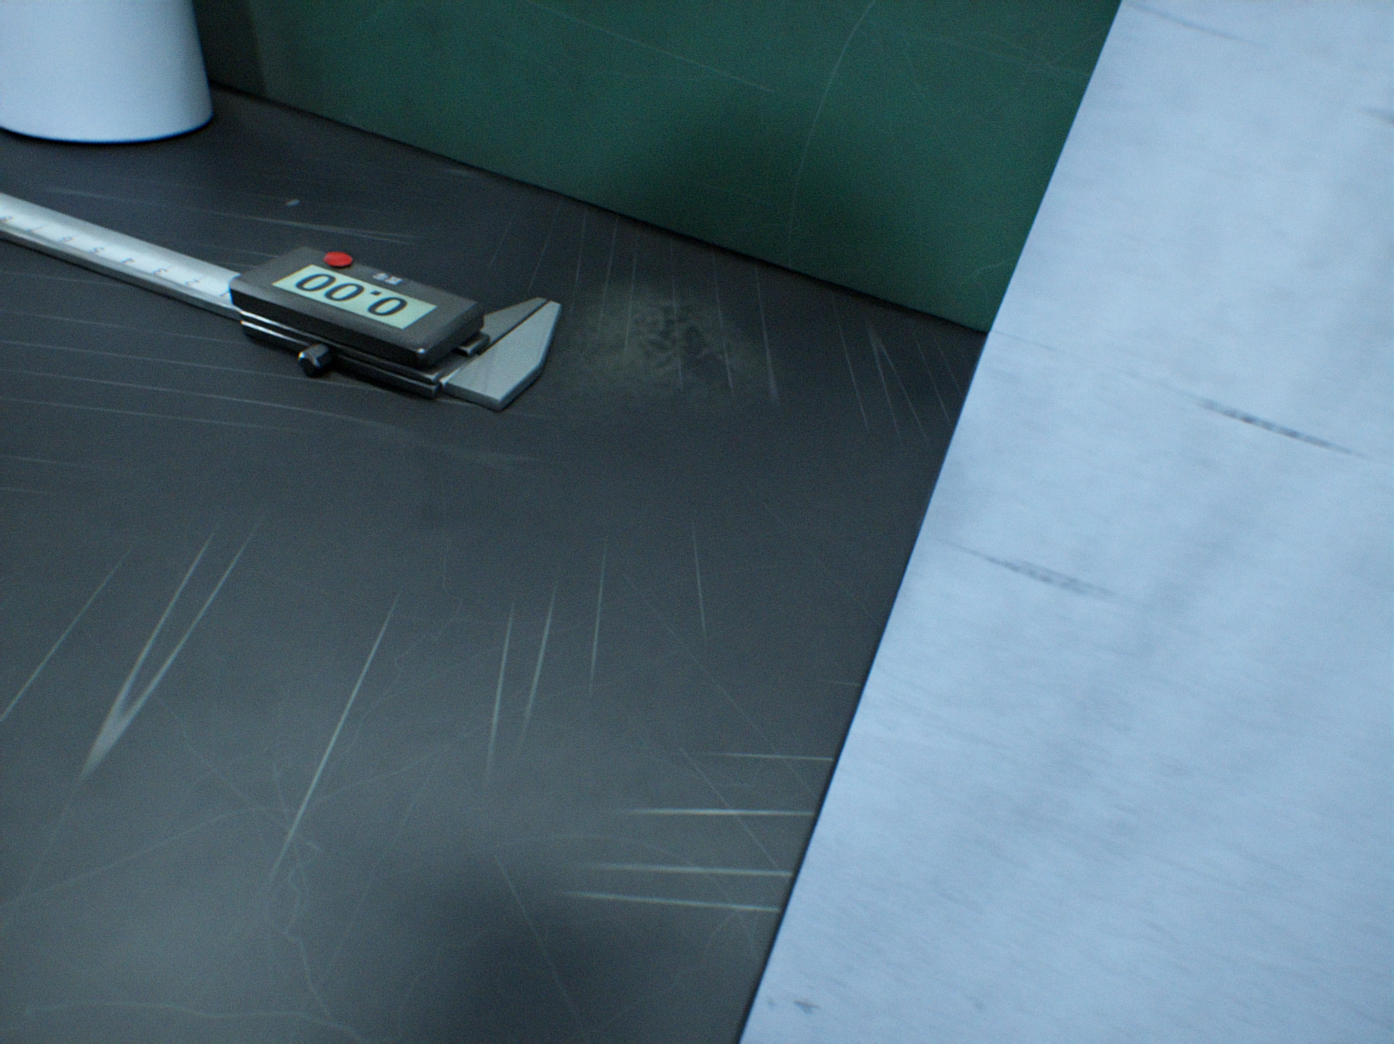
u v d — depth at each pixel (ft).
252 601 0.496
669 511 0.623
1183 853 1.368
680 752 0.467
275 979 0.350
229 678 0.454
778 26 0.861
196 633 0.473
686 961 0.383
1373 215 0.830
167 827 0.389
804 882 1.806
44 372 0.623
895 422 0.773
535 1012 0.357
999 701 1.338
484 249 0.902
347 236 0.872
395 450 0.623
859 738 1.502
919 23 0.815
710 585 0.571
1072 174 0.907
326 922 0.370
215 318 0.716
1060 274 0.965
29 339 0.650
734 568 0.588
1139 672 1.213
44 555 0.496
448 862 0.399
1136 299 0.950
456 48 1.000
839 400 0.787
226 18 1.093
